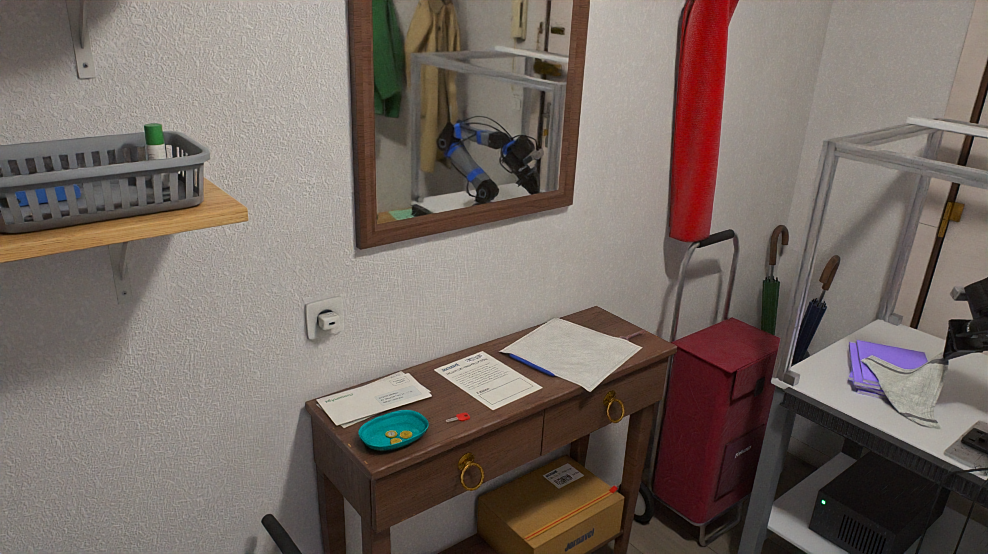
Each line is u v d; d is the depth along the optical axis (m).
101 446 1.307
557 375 1.677
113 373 1.277
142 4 1.115
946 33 2.063
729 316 2.551
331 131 1.382
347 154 1.419
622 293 2.120
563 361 1.738
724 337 2.184
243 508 1.545
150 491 1.397
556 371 1.693
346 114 1.389
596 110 1.803
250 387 1.458
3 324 1.143
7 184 0.896
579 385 1.642
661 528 2.365
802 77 2.332
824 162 1.652
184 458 1.419
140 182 1.002
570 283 1.961
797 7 2.187
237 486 1.517
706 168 1.968
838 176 2.402
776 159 2.399
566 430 1.682
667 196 2.099
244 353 1.424
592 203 1.908
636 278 2.138
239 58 1.232
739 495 2.316
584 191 1.874
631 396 1.804
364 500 1.417
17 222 0.929
